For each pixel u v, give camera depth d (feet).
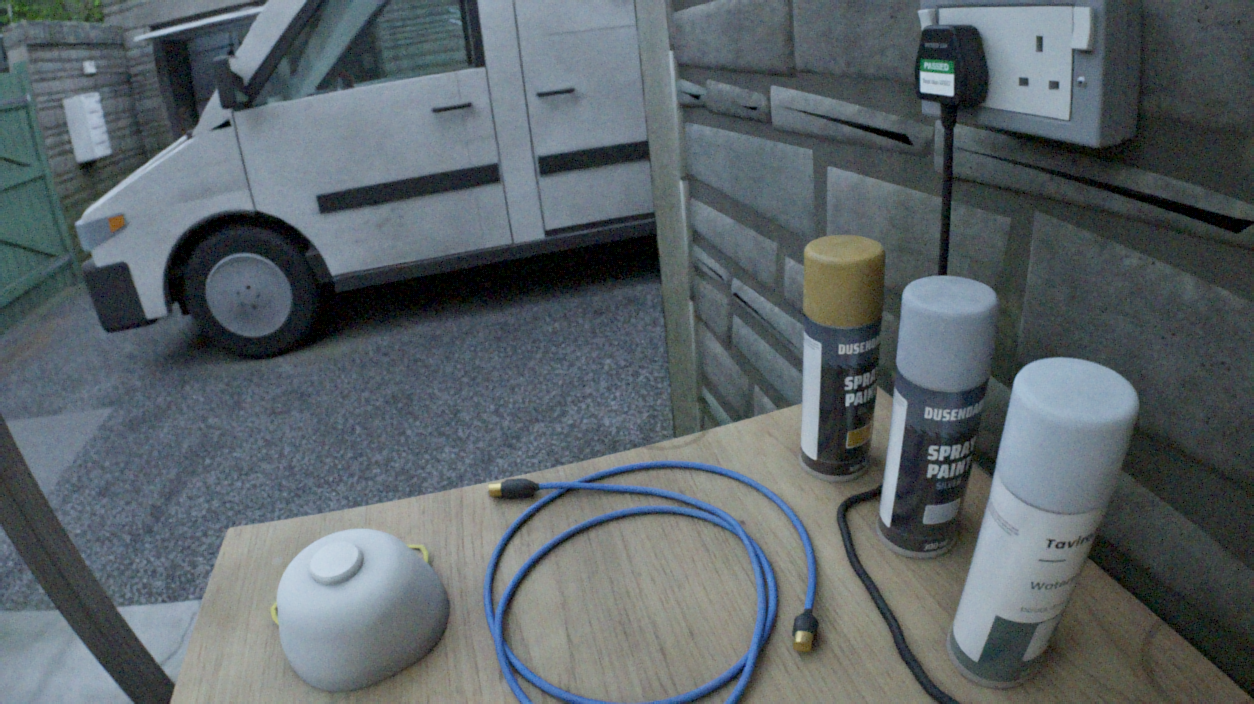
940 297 1.111
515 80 8.198
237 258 7.842
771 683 1.024
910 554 1.261
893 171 1.752
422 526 1.521
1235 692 0.716
